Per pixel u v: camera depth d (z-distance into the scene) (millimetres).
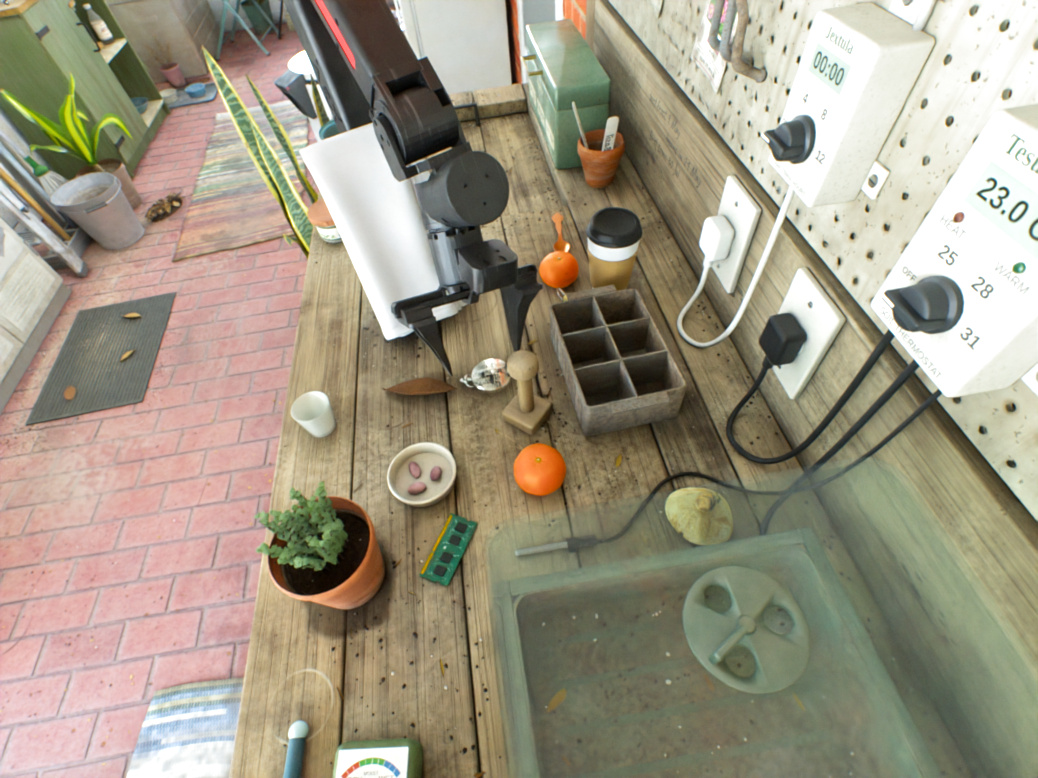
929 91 321
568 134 830
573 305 609
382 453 564
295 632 458
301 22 539
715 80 573
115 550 1497
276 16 4219
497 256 471
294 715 419
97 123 2453
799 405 502
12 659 1333
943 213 282
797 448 474
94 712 1242
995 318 263
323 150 552
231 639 1316
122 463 1683
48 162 2732
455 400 599
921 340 310
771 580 263
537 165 950
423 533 505
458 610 458
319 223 773
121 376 1916
